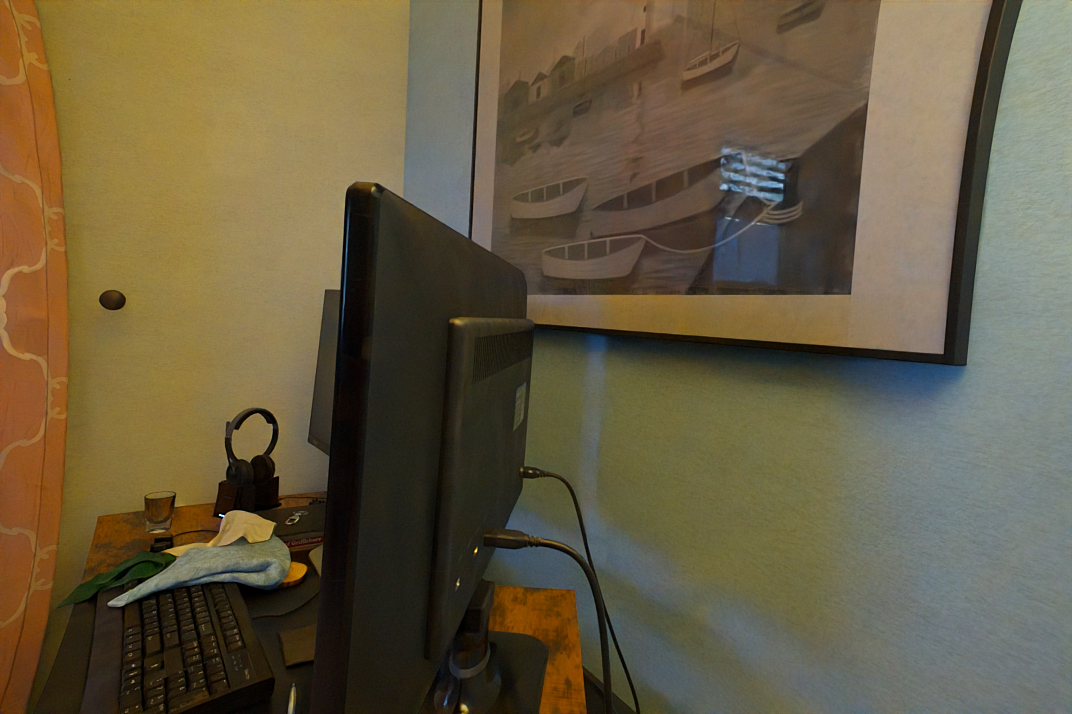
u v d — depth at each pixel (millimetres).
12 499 1359
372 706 345
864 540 642
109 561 1217
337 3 1722
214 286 1608
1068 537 516
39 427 1368
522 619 784
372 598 338
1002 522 547
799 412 707
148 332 1543
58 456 1390
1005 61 554
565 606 825
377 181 1804
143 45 1513
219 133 1594
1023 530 536
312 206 1717
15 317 1331
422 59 1733
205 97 1576
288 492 1732
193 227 1577
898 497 615
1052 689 531
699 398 833
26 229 1332
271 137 1655
